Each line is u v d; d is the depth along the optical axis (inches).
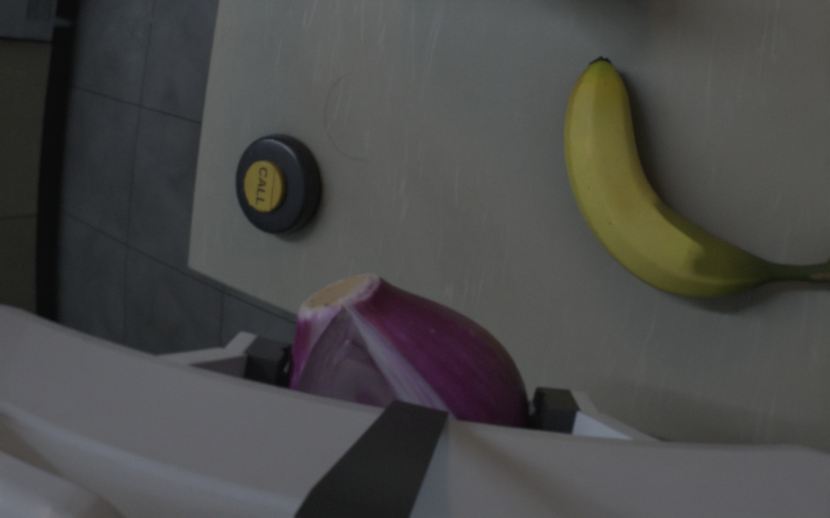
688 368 10.50
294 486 3.01
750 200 10.43
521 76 12.33
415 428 3.74
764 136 10.45
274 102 14.75
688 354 10.54
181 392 3.69
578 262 11.51
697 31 11.08
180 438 3.14
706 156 10.80
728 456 4.31
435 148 12.92
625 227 9.80
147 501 2.53
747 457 4.31
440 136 12.90
